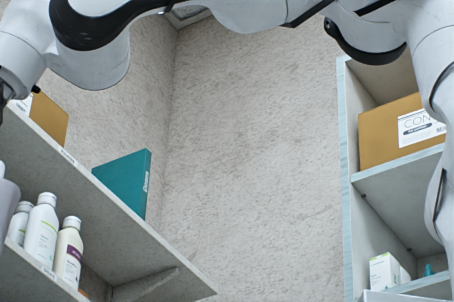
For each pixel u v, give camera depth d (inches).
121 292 99.36
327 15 63.36
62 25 56.13
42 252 81.57
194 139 116.46
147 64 120.25
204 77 121.44
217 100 118.05
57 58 59.77
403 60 91.73
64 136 89.13
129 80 115.84
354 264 79.81
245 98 115.82
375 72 92.89
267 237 103.05
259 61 118.00
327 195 102.02
